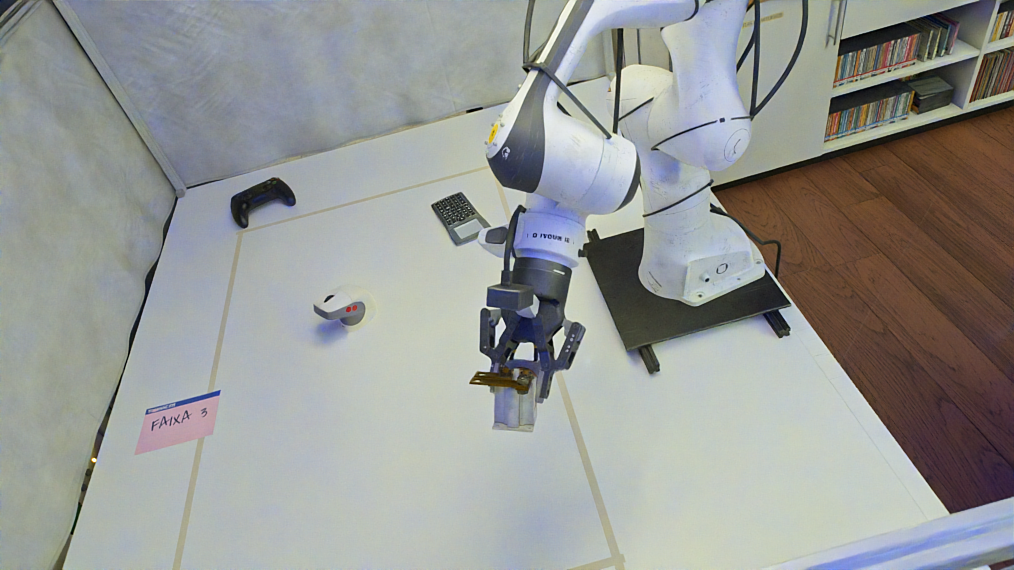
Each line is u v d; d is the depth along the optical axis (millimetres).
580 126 743
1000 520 319
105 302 1406
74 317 1278
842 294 2203
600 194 755
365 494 1065
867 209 2464
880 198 2492
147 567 1045
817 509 915
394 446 1120
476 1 1698
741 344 1136
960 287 2134
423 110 1861
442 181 1661
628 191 761
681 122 947
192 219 1755
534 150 713
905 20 2280
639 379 1124
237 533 1058
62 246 1313
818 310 2175
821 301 2199
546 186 745
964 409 1838
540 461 1048
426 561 966
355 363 1274
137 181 1679
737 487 958
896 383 1934
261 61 1698
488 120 1833
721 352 1132
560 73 717
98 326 1344
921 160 2600
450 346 1259
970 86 2550
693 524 932
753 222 2529
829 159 2709
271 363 1316
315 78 1743
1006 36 2479
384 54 1748
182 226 1739
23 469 1059
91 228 1423
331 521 1042
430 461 1086
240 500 1101
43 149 1343
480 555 958
